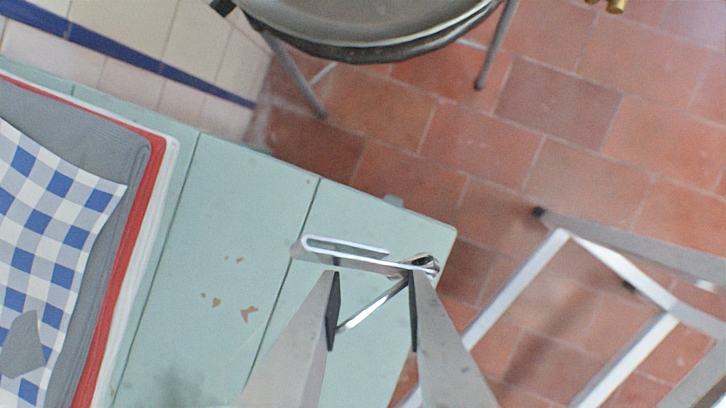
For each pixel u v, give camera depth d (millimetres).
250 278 393
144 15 654
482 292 1169
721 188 1083
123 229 346
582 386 1158
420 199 1166
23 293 334
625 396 1148
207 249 395
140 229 378
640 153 1097
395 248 377
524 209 1139
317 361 135
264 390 114
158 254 401
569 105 1107
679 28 1065
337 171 1185
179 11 730
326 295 159
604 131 1102
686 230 1100
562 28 1094
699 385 400
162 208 394
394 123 1158
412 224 373
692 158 1085
